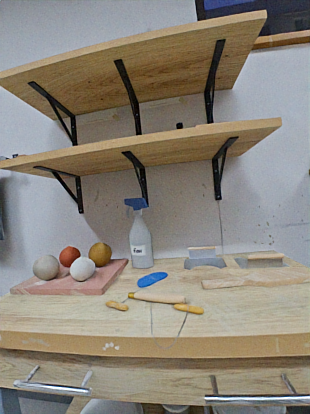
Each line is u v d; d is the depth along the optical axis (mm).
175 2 652
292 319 275
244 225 651
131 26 679
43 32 731
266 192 636
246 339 257
